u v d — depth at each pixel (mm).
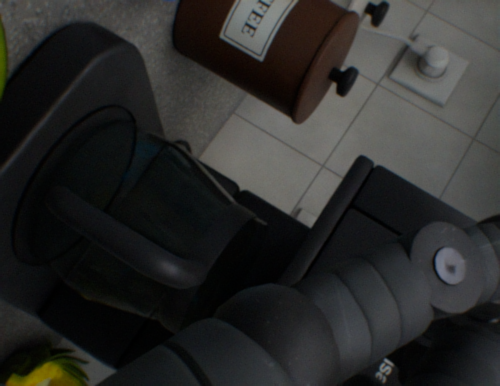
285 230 536
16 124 367
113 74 410
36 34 383
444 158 831
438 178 821
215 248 391
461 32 903
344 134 834
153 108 495
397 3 913
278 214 540
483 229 120
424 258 109
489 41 901
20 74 378
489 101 866
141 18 485
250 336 91
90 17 424
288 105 534
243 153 814
